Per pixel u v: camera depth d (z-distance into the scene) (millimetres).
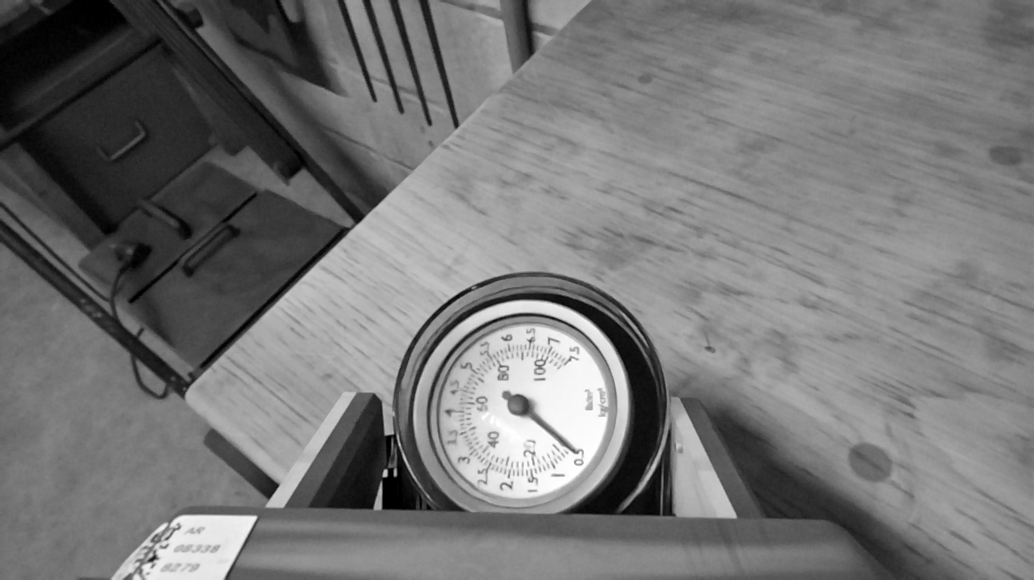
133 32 1429
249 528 90
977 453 217
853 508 213
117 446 1236
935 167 288
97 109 1433
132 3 965
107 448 1236
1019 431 220
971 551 201
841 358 242
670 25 369
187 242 1183
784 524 91
